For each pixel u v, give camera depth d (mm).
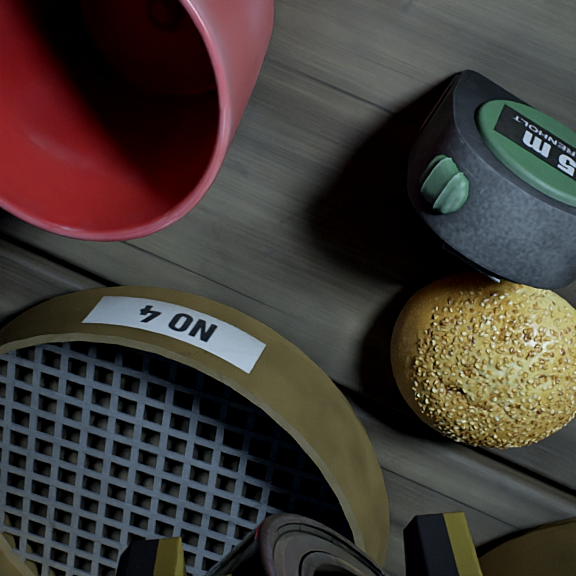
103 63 511
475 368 496
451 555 187
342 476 528
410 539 195
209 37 399
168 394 574
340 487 523
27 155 464
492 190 428
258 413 565
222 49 404
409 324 512
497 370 494
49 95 485
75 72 500
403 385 521
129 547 198
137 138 489
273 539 197
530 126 455
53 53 493
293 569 194
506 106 458
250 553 192
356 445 546
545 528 560
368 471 550
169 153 475
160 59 506
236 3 430
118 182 465
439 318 501
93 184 465
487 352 492
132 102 507
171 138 486
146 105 506
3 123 464
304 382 538
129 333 522
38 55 487
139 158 477
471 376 497
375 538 549
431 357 503
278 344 544
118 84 510
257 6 454
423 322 505
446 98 458
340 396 559
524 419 501
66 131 481
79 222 448
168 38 501
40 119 477
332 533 215
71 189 461
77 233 445
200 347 521
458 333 496
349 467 535
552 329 492
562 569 523
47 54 491
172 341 521
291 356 543
